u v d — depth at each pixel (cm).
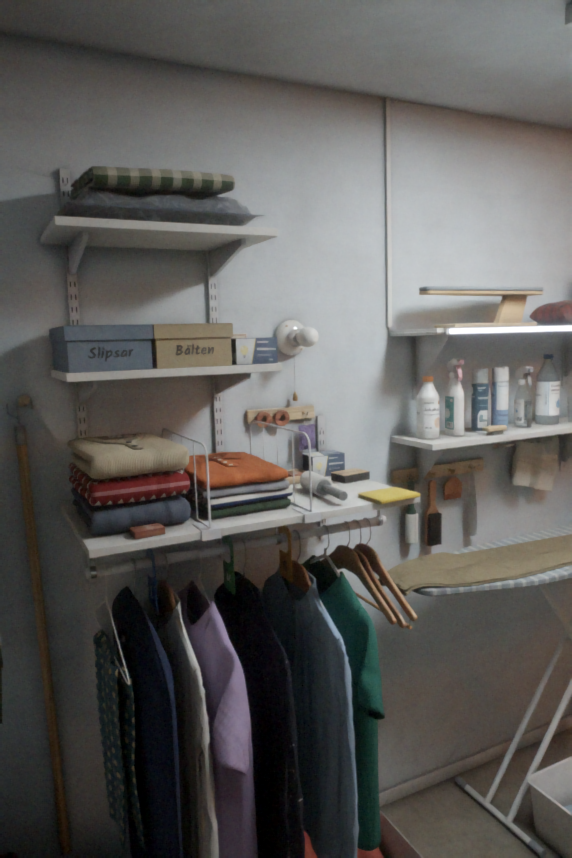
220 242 165.8
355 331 206.5
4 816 172.7
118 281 171.8
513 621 252.5
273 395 195.8
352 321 205.6
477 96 203.2
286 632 180.0
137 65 168.3
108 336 143.4
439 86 194.2
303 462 199.0
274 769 156.6
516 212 231.7
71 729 178.5
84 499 151.3
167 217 150.9
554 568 204.0
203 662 153.3
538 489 243.2
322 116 193.5
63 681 176.1
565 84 195.4
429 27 156.9
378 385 212.6
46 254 163.1
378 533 218.8
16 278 160.6
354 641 161.0
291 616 175.5
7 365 161.7
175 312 179.6
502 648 251.3
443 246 218.7
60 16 146.6
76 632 176.3
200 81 176.1
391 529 221.1
